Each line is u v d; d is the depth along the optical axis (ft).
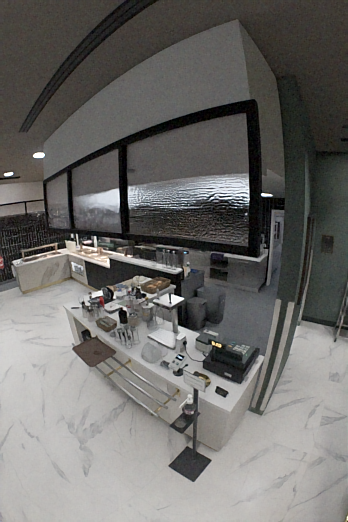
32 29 1.386
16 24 1.104
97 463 4.226
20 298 15.792
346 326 10.045
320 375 7.435
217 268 18.572
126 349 6.179
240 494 3.269
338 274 10.246
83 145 5.051
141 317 8.157
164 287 10.929
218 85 2.495
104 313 8.413
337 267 10.219
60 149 6.086
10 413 5.175
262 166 2.867
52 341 10.466
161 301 6.424
